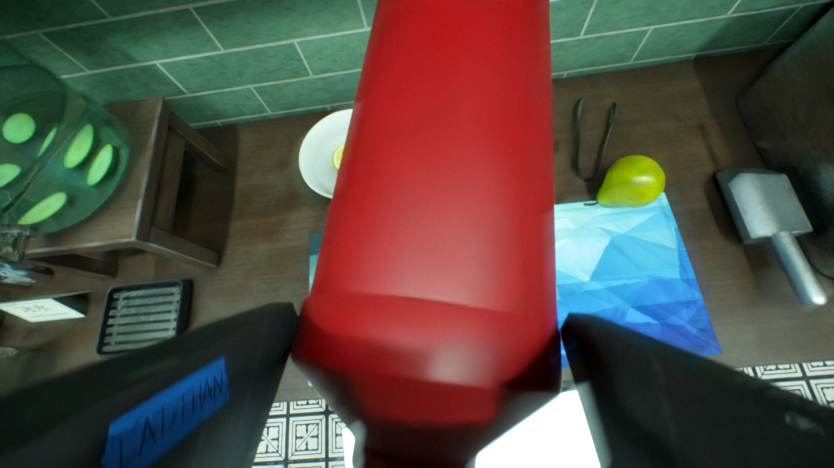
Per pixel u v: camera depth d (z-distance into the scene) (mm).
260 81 520
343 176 104
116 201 394
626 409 68
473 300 76
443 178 86
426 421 75
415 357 70
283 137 582
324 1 412
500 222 84
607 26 477
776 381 1155
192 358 56
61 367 494
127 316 504
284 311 93
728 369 57
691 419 52
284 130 587
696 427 51
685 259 450
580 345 89
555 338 87
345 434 441
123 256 542
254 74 507
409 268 78
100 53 454
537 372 77
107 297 499
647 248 460
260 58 481
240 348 71
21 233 348
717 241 454
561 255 469
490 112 95
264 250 519
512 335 75
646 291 443
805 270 388
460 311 73
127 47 449
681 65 545
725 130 502
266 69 500
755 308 424
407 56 105
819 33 395
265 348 83
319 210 531
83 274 493
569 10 449
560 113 540
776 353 407
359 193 93
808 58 408
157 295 510
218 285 509
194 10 410
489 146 91
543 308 86
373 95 107
